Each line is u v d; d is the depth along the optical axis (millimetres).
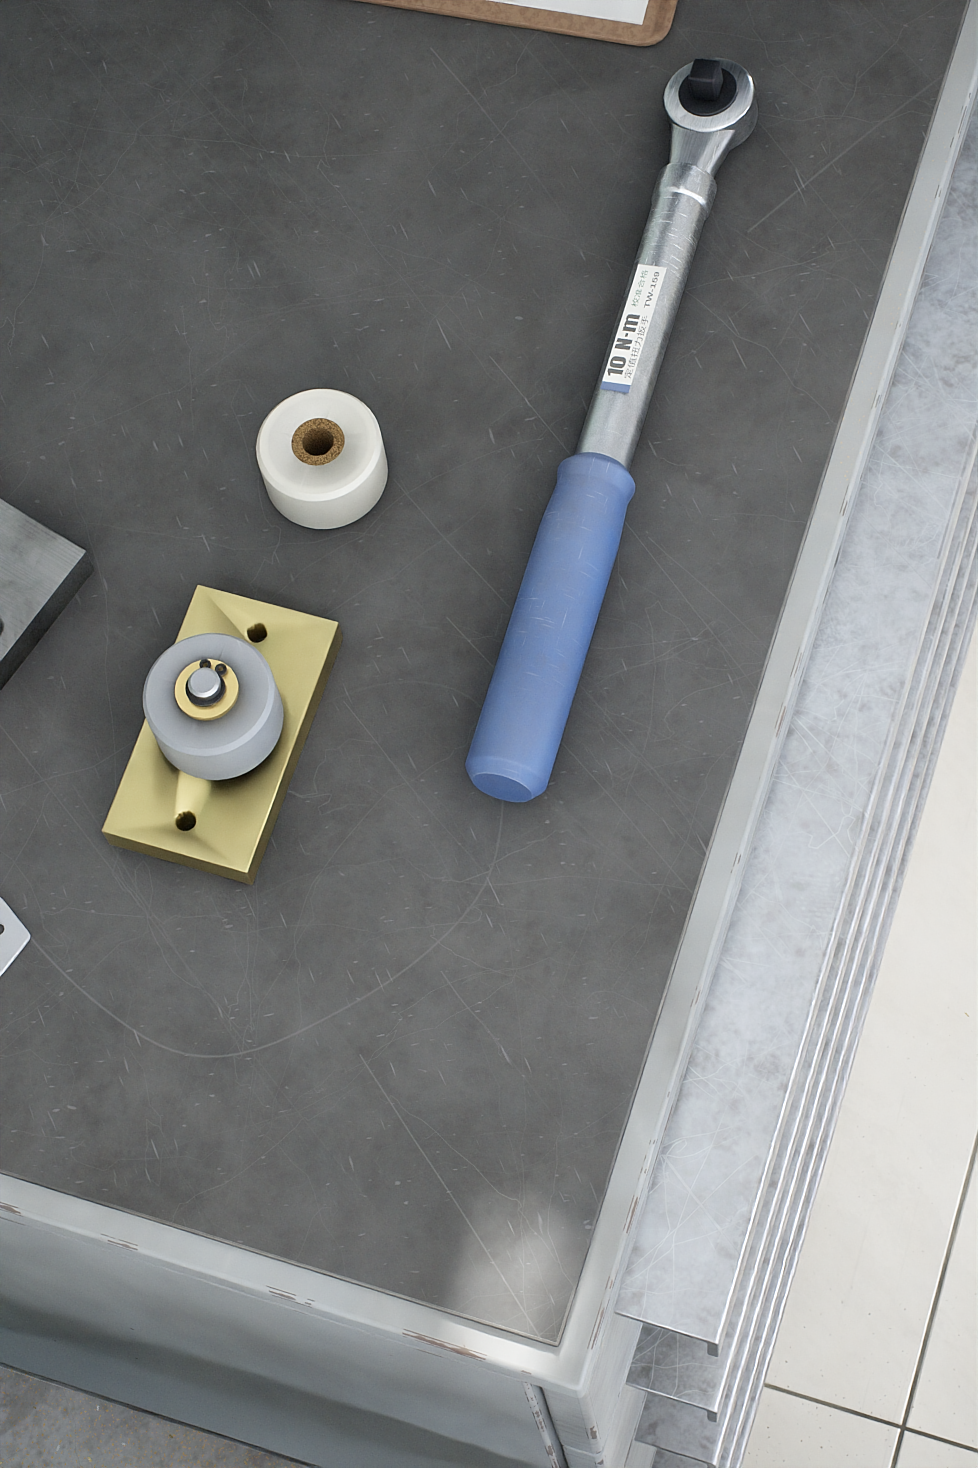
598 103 973
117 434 936
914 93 965
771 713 883
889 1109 1848
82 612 911
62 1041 855
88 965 864
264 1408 1117
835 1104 1469
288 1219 828
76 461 933
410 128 974
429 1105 839
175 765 867
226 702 850
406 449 925
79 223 969
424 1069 843
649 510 910
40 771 890
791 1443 1770
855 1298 1802
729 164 959
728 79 950
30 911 872
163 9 1001
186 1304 904
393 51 987
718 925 858
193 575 913
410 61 985
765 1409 1779
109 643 906
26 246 967
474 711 887
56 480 930
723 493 911
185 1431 1005
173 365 944
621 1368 929
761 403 922
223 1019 854
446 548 910
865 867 1026
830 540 905
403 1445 1080
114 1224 835
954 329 962
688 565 902
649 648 891
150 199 971
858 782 901
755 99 952
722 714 881
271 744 865
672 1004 849
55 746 893
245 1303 859
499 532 911
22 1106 848
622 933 855
